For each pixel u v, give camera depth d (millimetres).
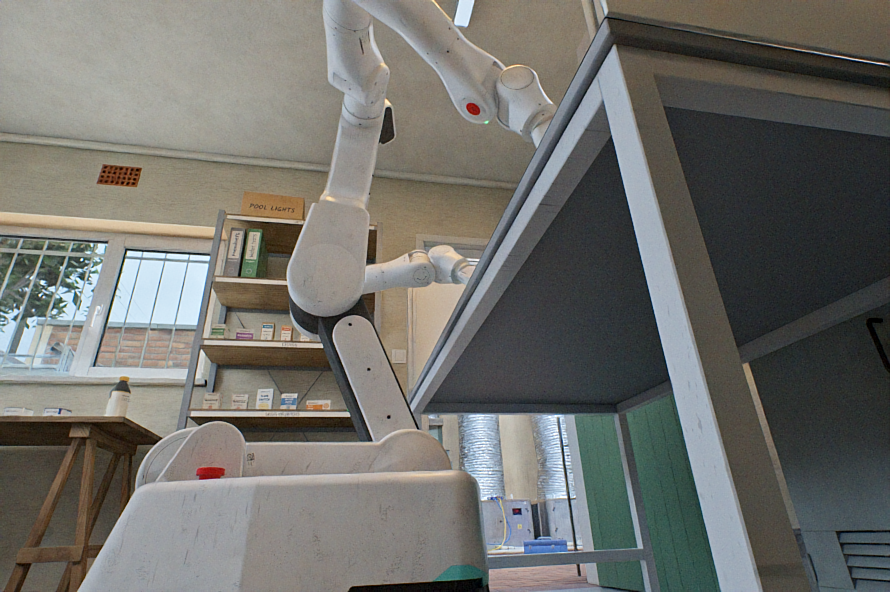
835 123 536
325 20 927
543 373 1487
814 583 1379
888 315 1092
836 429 1193
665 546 2186
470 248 3442
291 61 2676
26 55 2583
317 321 1029
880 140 616
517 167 3534
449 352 1170
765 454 317
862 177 682
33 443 2318
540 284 942
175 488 709
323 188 3374
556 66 2773
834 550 1183
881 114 527
